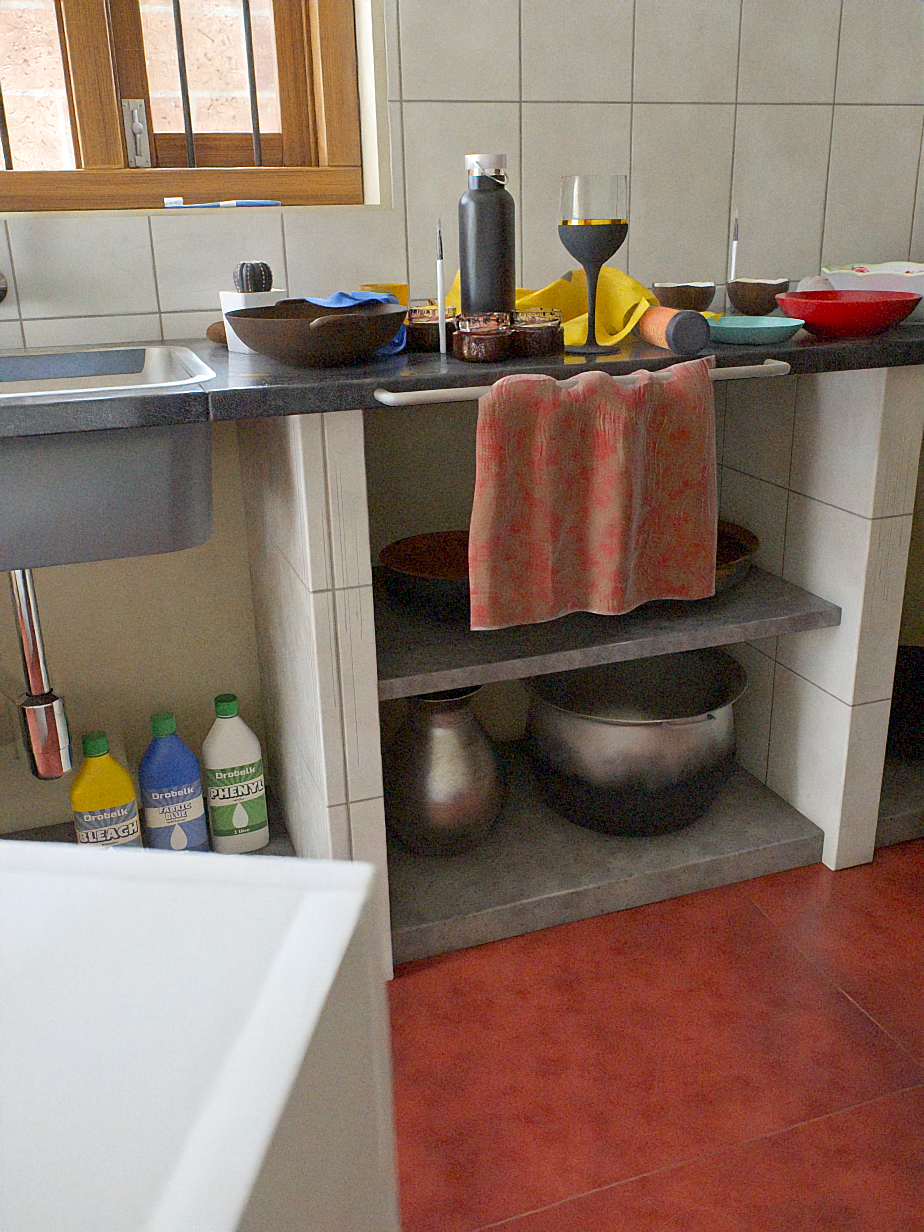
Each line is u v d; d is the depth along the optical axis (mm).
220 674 1931
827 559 1729
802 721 1851
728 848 1791
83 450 1249
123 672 1872
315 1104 411
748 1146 1300
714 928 1692
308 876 494
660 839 1821
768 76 1915
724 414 1949
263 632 1823
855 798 1790
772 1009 1519
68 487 1258
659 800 1752
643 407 1315
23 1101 372
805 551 1780
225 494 1835
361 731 1450
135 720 1905
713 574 1432
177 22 1694
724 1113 1348
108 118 1686
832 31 1929
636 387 1314
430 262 1819
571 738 1770
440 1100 1378
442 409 1916
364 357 1454
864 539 1640
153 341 1697
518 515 1317
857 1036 1467
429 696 1810
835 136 1994
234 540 1864
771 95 1928
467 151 1784
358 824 1493
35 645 1487
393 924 1621
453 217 1809
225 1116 364
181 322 1719
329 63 1766
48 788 1891
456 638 1622
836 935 1669
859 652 1696
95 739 1617
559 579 1352
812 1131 1319
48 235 1619
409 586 1615
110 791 1635
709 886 1784
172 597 1859
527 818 1893
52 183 1688
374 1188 518
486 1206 1230
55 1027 406
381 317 1320
